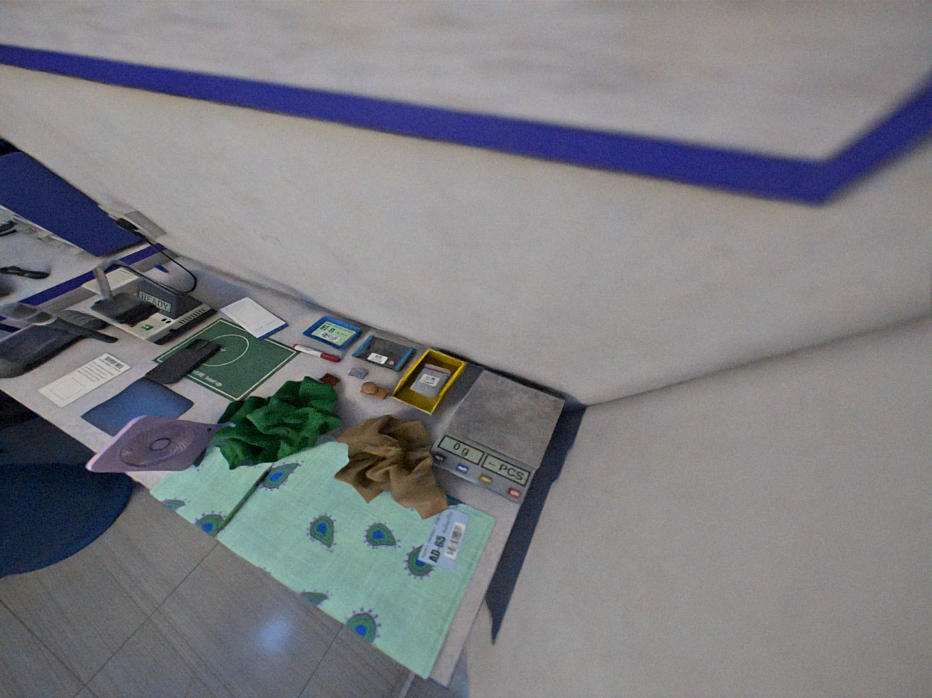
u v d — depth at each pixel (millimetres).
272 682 788
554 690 268
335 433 540
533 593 390
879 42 93
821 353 220
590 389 506
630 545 284
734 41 104
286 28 161
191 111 278
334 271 495
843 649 133
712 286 218
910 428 154
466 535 442
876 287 173
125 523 1011
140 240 836
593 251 234
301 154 270
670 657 196
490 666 385
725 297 223
